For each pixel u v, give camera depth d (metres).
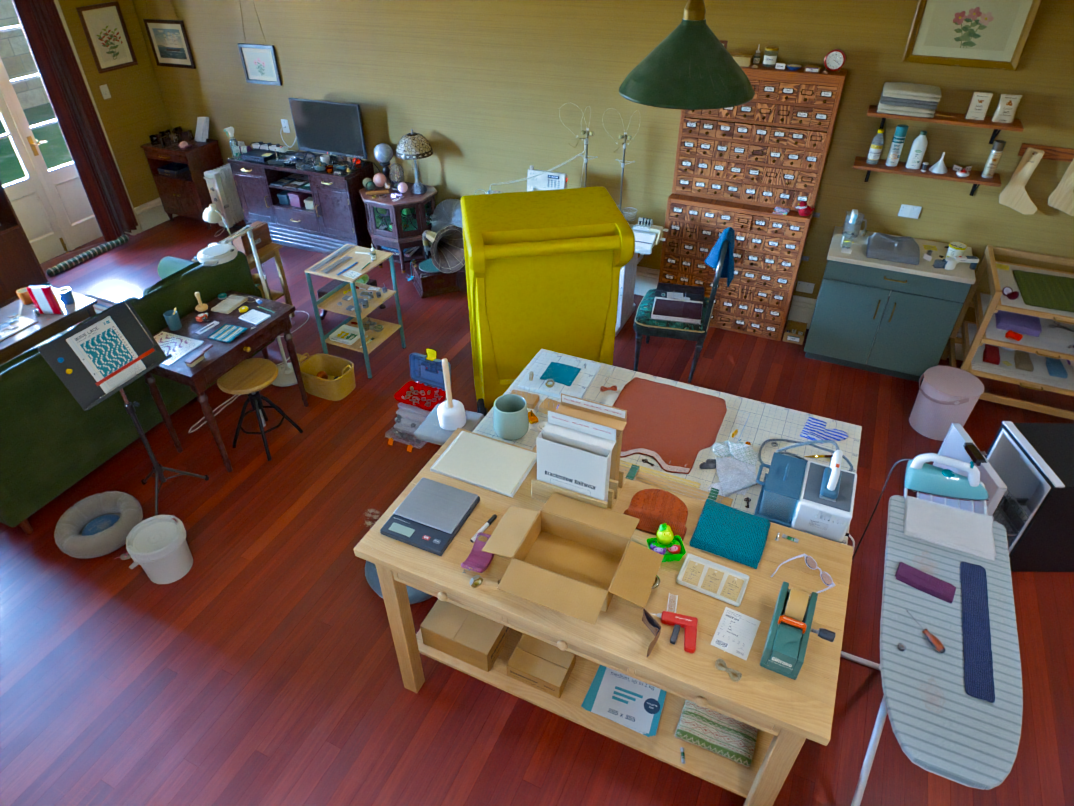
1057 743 2.543
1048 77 3.598
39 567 3.343
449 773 2.521
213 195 6.358
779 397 4.329
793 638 1.832
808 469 2.408
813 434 2.783
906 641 1.944
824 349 4.522
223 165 6.418
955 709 1.777
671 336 4.273
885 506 3.552
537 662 2.555
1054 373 3.892
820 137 4.103
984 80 3.731
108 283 5.841
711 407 2.961
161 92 6.550
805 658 1.888
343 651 2.942
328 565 3.323
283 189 5.966
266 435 4.136
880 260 4.091
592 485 2.262
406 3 4.966
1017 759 2.501
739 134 4.299
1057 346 3.769
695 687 1.833
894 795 2.417
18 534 3.522
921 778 2.460
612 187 5.065
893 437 3.993
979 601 2.037
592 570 2.149
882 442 3.959
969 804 2.383
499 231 3.323
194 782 2.508
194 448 4.052
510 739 2.619
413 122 5.504
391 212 5.519
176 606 3.145
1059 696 2.692
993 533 2.257
